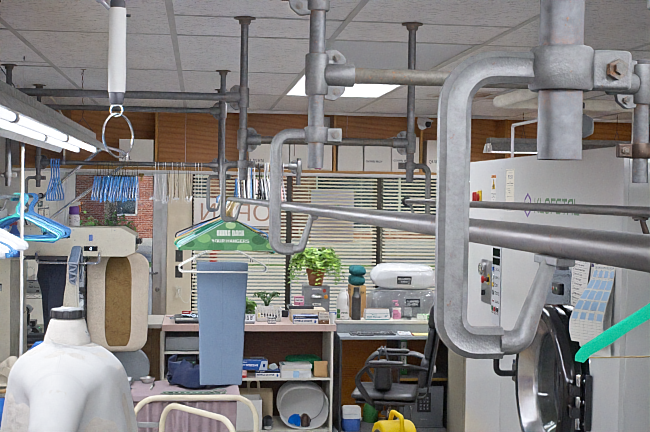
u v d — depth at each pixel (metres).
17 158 7.831
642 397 3.908
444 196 0.640
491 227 0.765
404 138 3.763
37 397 2.605
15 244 4.452
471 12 3.513
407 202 3.771
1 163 7.198
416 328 8.626
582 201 4.292
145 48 4.533
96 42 4.365
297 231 10.321
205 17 3.712
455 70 0.641
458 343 0.644
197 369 5.939
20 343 4.877
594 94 6.246
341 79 1.773
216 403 5.804
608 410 3.989
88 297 6.680
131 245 6.393
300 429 8.318
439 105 0.643
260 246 4.463
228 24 3.864
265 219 10.203
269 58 4.804
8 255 4.118
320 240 10.462
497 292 5.473
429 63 4.933
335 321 8.528
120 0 1.507
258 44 4.363
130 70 5.380
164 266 10.195
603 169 4.073
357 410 8.431
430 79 1.796
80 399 2.638
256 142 3.694
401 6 3.426
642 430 3.912
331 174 7.908
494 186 5.576
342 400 8.954
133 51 4.628
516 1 3.302
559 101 0.640
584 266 4.246
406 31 3.963
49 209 9.553
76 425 2.583
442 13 3.543
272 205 1.776
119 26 1.505
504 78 0.643
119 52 1.506
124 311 6.708
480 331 0.646
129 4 3.475
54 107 5.208
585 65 0.637
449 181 0.641
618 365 3.901
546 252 0.655
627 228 3.885
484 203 2.798
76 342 2.815
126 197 6.051
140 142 7.746
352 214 1.355
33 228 6.320
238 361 5.136
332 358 8.295
